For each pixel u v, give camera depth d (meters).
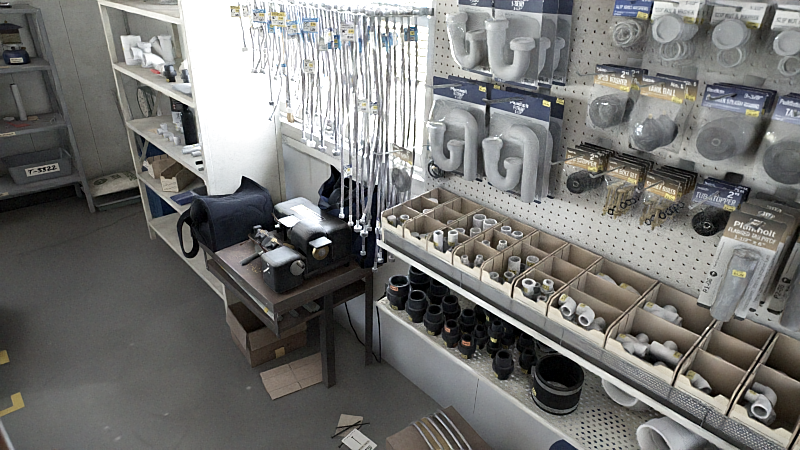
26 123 3.519
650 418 1.367
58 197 4.037
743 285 0.961
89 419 2.152
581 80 1.309
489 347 1.547
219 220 2.191
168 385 2.339
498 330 1.506
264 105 2.447
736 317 1.032
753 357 1.100
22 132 3.390
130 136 3.187
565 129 1.383
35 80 3.666
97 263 3.238
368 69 1.727
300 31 1.859
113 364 2.446
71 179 3.692
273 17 1.806
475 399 2.093
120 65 2.931
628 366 1.125
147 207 3.422
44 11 3.559
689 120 1.148
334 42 1.685
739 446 0.994
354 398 2.310
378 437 2.124
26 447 2.020
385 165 1.735
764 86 1.027
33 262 3.222
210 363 2.476
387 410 2.254
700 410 1.030
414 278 1.800
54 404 2.217
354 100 1.725
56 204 3.974
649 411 1.387
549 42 1.214
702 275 1.227
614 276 1.388
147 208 3.425
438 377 2.242
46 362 2.442
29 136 3.762
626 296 1.280
